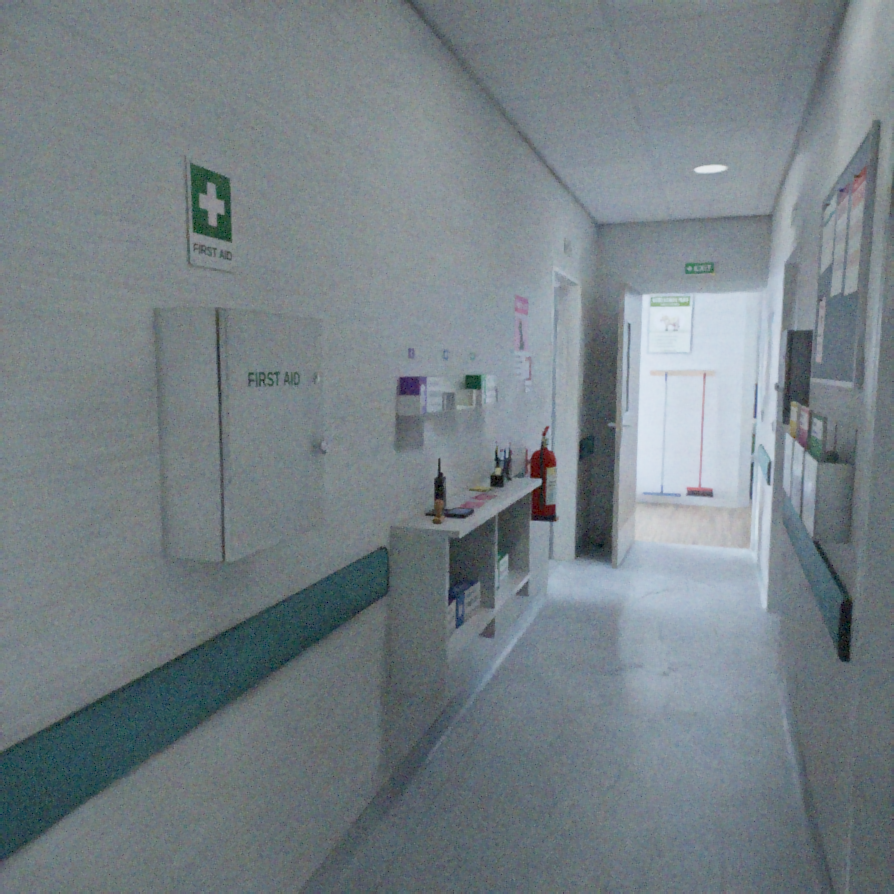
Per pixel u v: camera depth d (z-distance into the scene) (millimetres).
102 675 1344
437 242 2821
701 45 2840
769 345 5494
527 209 4087
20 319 1159
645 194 5262
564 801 2660
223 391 1397
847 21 2496
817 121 3184
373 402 2350
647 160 4399
